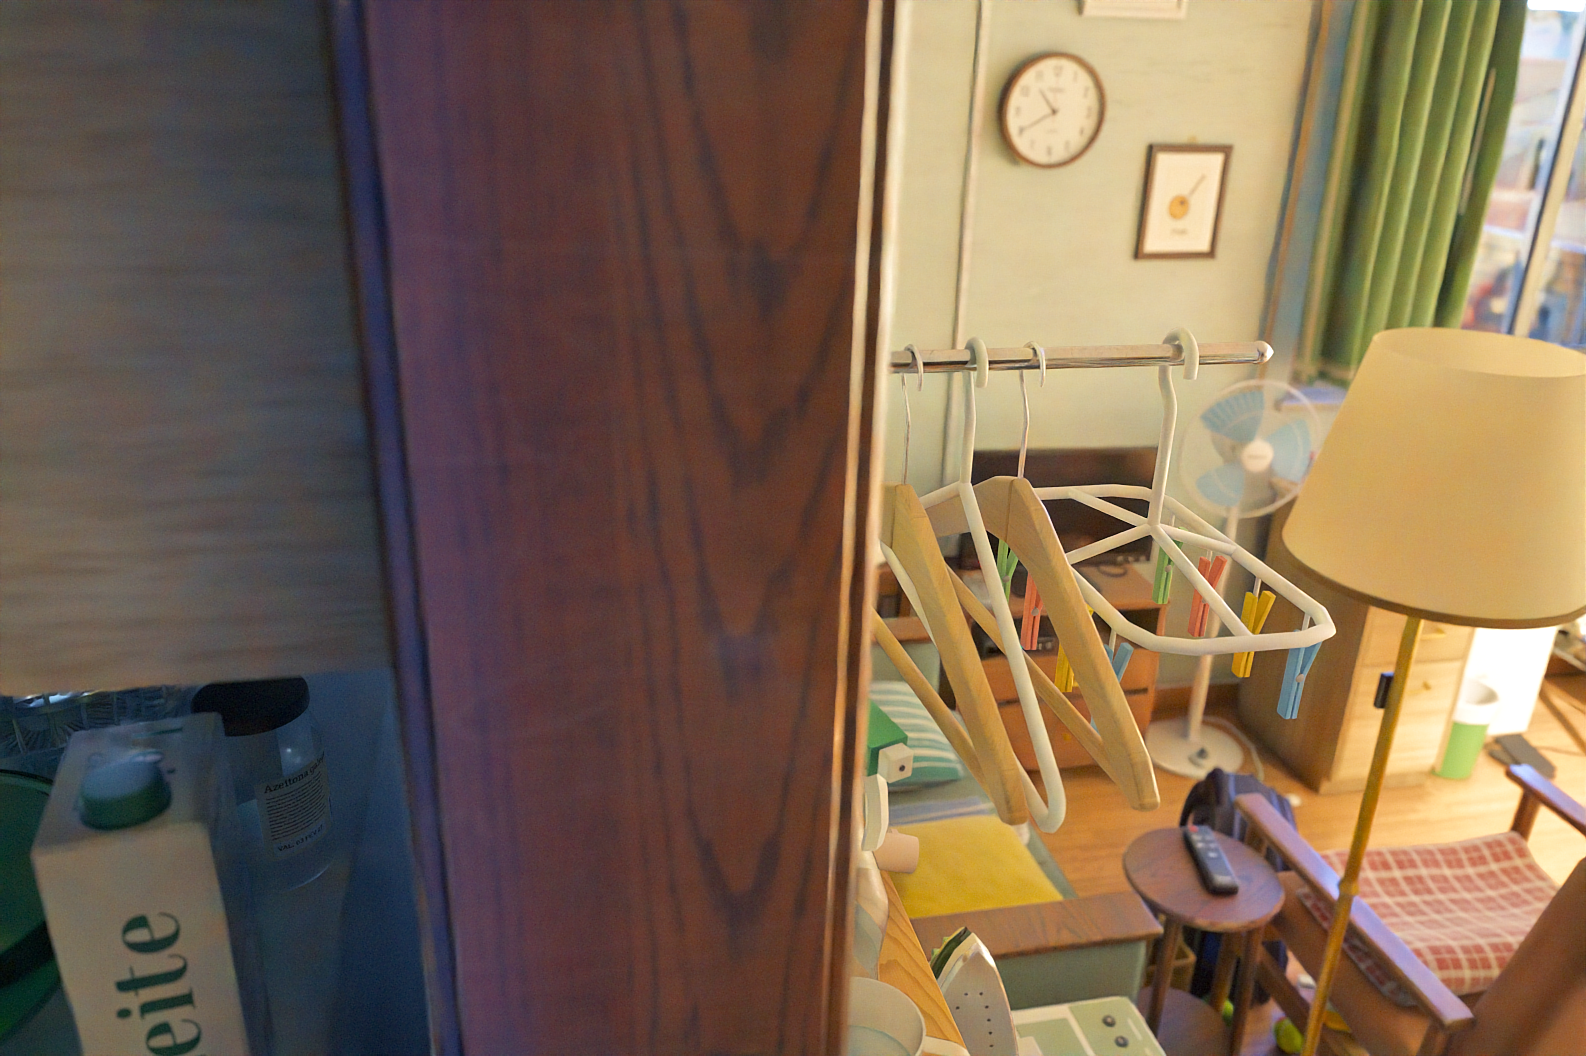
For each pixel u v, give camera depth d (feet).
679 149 1.016
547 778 1.217
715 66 0.997
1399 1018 6.353
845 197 1.060
